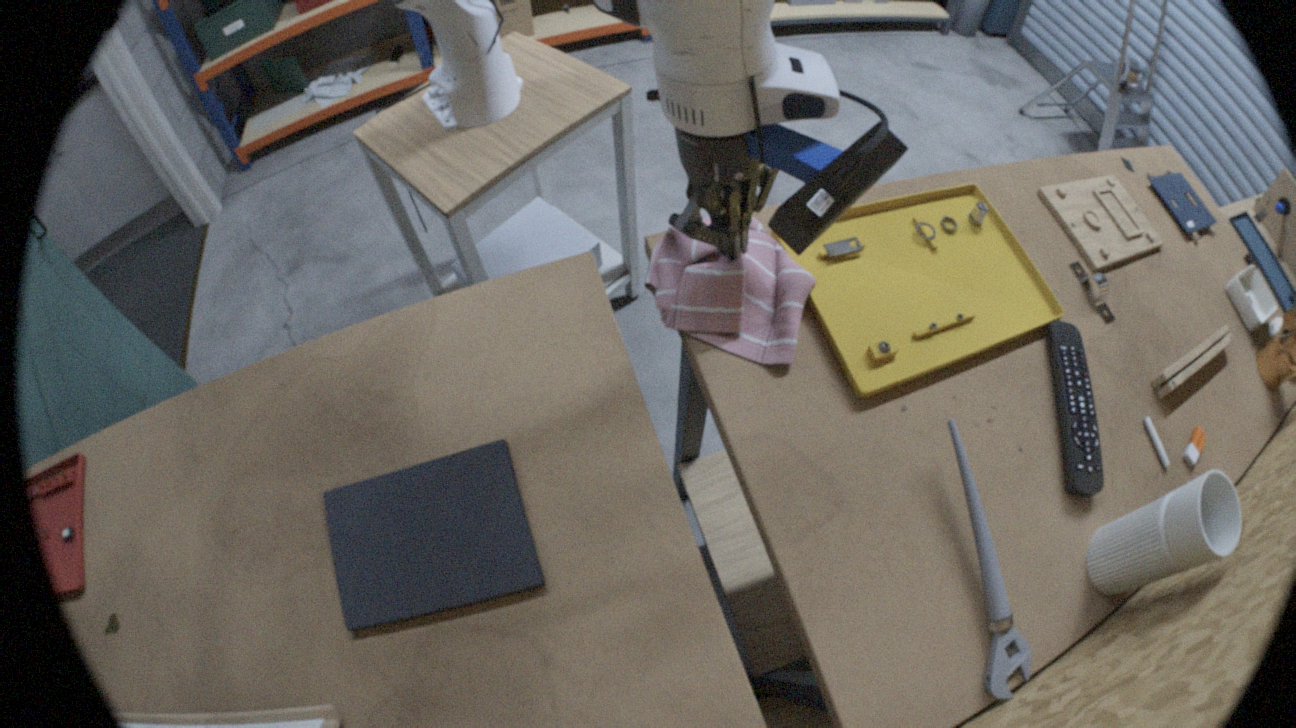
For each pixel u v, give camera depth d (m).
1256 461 0.531
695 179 0.453
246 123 2.187
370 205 1.873
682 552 0.498
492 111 0.987
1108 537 0.458
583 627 0.465
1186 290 0.661
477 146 0.973
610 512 0.513
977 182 0.723
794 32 2.416
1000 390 0.574
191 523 0.478
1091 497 0.515
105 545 0.446
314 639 0.440
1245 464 0.523
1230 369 0.596
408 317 0.602
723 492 1.146
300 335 1.623
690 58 0.344
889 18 2.372
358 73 2.041
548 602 0.474
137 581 0.434
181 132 1.578
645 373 1.585
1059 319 0.611
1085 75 2.175
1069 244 0.681
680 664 0.452
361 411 0.550
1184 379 0.552
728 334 0.594
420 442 0.537
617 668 0.449
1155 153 0.826
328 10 1.611
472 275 1.056
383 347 0.585
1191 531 0.331
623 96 1.056
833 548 0.500
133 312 1.669
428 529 0.487
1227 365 0.599
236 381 0.561
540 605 0.472
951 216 0.684
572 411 0.557
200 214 1.813
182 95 1.566
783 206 0.356
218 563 0.462
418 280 1.718
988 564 0.463
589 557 0.494
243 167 1.995
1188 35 1.443
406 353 0.582
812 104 0.378
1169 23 1.508
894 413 0.561
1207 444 0.540
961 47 2.495
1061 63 2.300
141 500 0.481
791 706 0.949
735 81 0.354
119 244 1.811
